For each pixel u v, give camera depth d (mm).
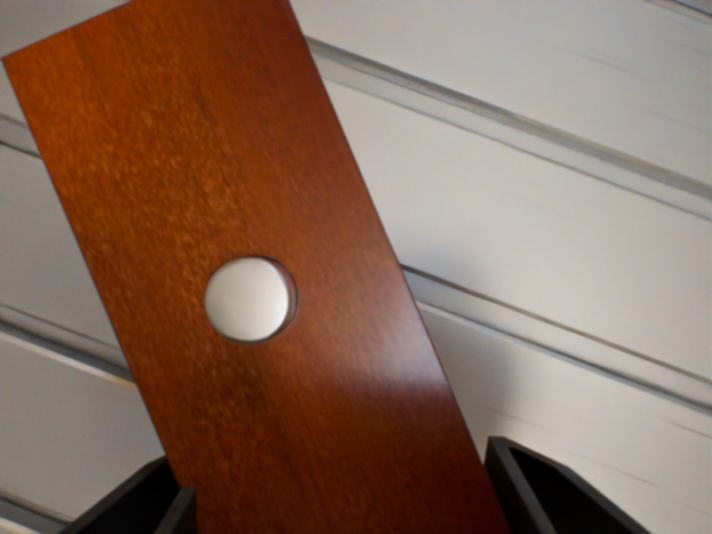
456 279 192
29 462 196
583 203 191
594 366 203
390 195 192
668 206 190
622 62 190
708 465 191
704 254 190
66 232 195
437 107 204
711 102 190
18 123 196
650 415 191
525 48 191
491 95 191
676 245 190
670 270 190
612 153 192
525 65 191
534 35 191
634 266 191
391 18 192
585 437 192
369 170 193
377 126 192
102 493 196
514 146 192
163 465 103
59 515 209
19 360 196
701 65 189
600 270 191
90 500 196
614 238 191
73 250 195
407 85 200
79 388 196
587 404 192
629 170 202
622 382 191
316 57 205
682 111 190
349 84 204
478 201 192
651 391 192
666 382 203
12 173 196
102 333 195
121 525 98
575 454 192
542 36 191
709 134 190
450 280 192
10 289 196
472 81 191
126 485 98
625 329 191
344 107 193
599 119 190
